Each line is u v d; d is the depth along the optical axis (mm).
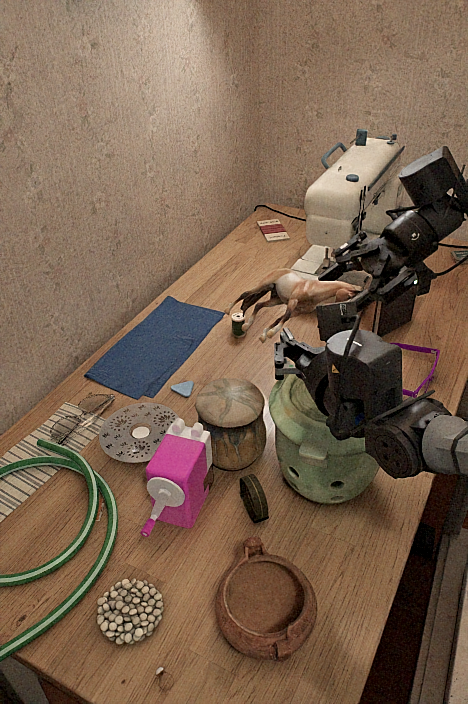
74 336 1199
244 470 962
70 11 962
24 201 985
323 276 912
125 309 1334
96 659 732
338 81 1504
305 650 733
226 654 732
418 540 1646
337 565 823
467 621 715
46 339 1126
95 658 733
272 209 1722
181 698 694
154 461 836
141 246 1322
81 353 1234
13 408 1097
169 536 869
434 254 1499
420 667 1283
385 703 1355
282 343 786
